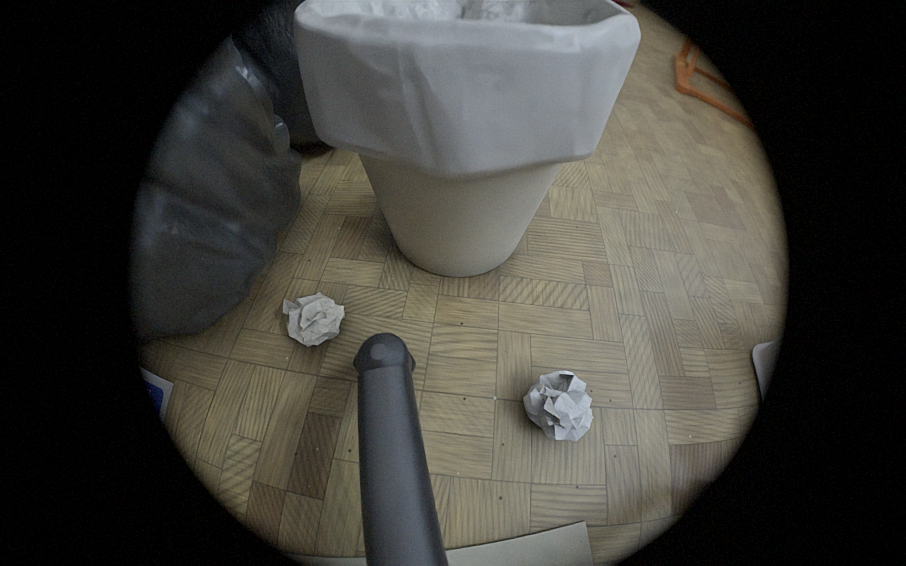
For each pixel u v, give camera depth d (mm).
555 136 172
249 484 236
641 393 298
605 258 395
